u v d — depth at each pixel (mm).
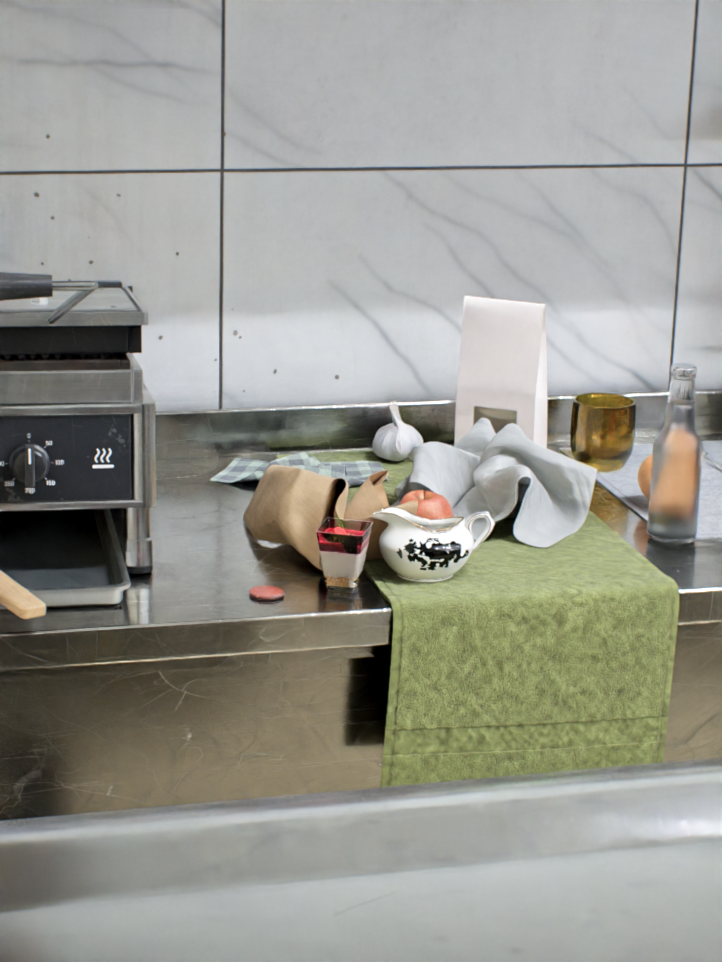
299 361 2668
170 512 2441
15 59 2475
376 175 2623
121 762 2205
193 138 2553
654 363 2789
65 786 2197
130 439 2199
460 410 2612
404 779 2205
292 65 2557
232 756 2235
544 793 381
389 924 344
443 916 347
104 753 2198
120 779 2211
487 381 2591
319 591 2200
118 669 2134
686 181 2727
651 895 356
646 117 2688
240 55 2538
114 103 2518
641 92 2677
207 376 2644
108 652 2093
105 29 2490
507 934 342
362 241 2643
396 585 2212
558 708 2227
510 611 2183
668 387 2807
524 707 2216
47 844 356
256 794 2255
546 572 2264
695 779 388
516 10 2606
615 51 2653
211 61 2532
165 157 2551
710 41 2680
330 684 2239
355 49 2571
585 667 2221
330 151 2600
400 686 2173
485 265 2692
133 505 2208
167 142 2547
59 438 2186
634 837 375
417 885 357
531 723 2224
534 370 2569
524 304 2565
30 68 2482
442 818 370
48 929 339
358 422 2696
